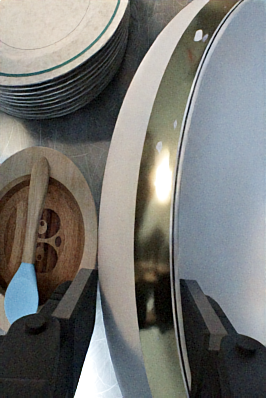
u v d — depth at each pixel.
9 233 0.246
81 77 0.239
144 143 0.075
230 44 0.143
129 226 0.073
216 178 0.162
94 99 0.302
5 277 0.228
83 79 0.238
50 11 0.247
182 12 0.094
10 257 0.241
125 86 0.307
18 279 0.201
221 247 0.161
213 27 0.078
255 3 0.128
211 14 0.081
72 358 0.058
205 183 0.158
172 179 0.068
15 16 0.244
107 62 0.250
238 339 0.050
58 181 0.227
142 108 0.079
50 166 0.228
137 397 0.073
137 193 0.073
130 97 0.088
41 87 0.228
